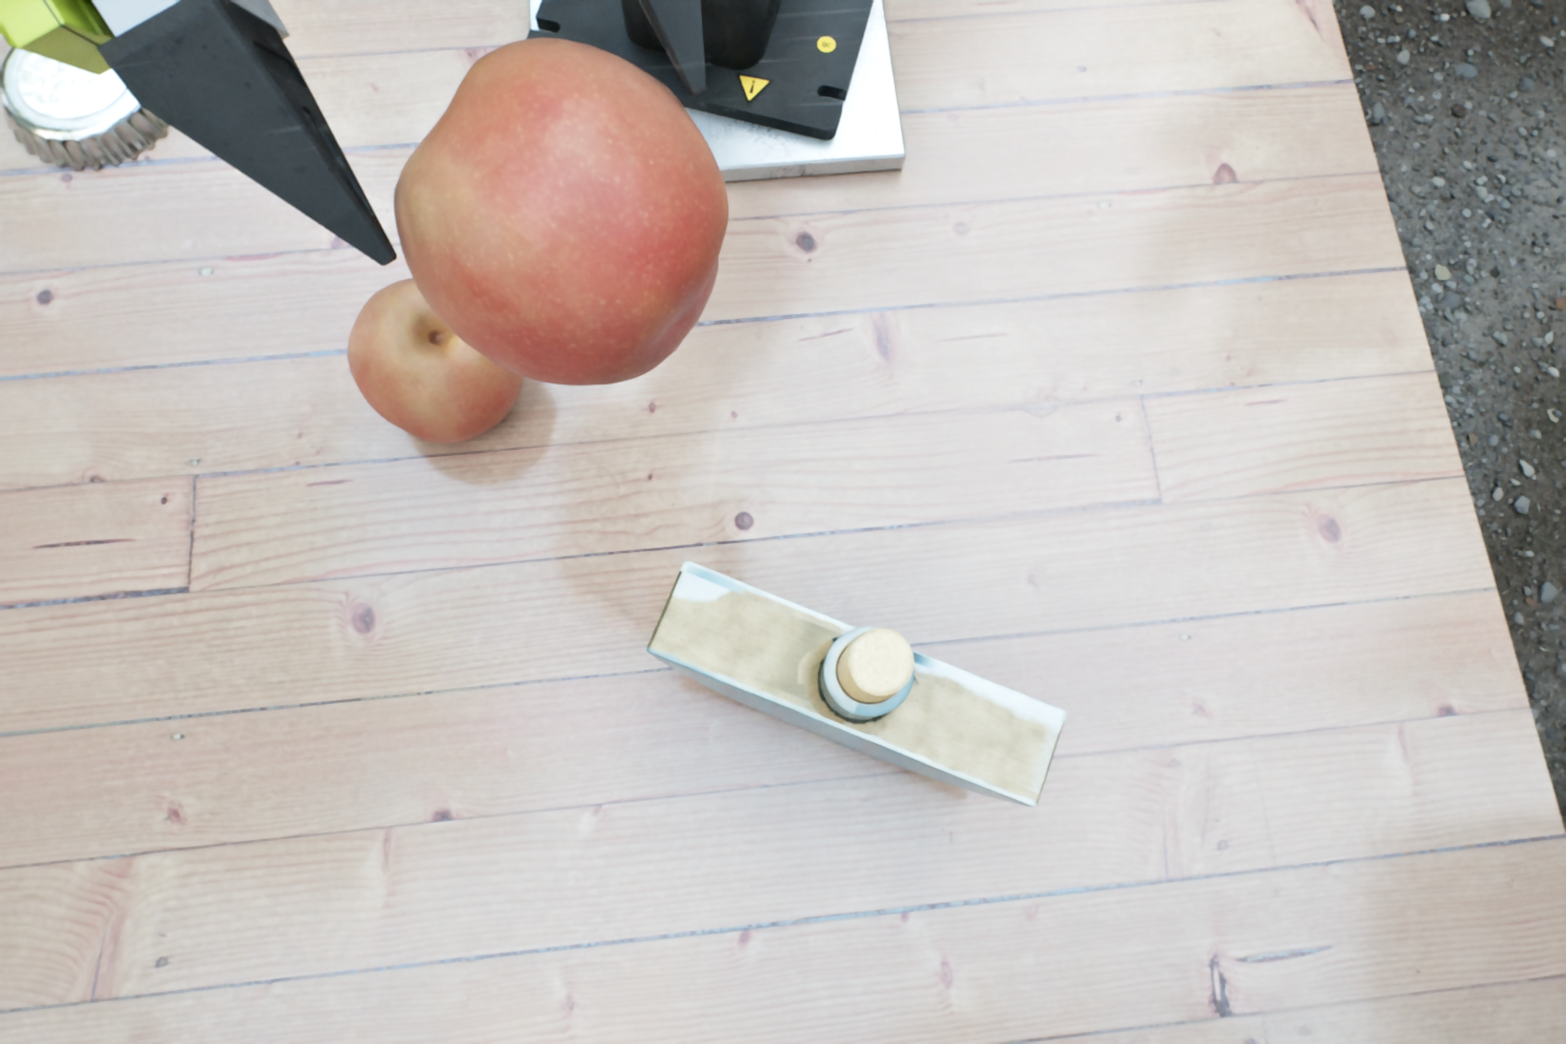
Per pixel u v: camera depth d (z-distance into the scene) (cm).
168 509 51.1
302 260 54.8
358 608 50.1
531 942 46.5
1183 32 60.3
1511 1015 47.0
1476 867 48.6
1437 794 49.4
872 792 48.7
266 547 50.8
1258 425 54.1
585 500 51.9
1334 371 55.0
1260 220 57.2
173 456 51.8
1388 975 47.3
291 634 49.7
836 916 47.2
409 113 57.3
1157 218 57.1
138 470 51.6
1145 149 58.2
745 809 48.3
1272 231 57.1
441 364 46.1
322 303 54.2
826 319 54.9
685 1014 45.9
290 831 47.4
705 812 48.2
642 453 52.6
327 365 53.3
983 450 53.2
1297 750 49.8
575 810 48.0
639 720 49.2
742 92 55.6
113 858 46.9
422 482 51.9
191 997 45.5
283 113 21.5
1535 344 155.6
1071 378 54.4
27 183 55.5
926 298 55.4
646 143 21.9
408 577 50.6
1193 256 56.5
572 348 23.2
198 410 52.5
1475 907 48.2
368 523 51.3
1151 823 48.7
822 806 48.4
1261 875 48.2
